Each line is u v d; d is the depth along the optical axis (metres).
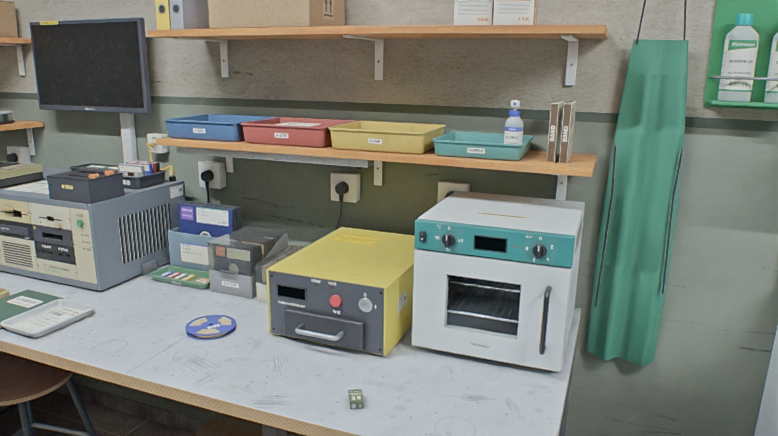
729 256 1.429
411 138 1.418
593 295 1.554
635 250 1.488
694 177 1.417
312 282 1.320
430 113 1.620
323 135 1.507
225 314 1.518
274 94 1.782
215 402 1.135
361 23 1.631
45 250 1.682
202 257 1.771
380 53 1.619
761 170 1.360
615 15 1.397
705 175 1.407
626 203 1.443
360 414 1.091
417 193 1.689
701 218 1.432
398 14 1.587
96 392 2.400
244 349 1.333
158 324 1.452
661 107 1.381
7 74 2.178
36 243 1.689
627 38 1.399
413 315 1.307
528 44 1.485
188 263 1.797
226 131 1.604
